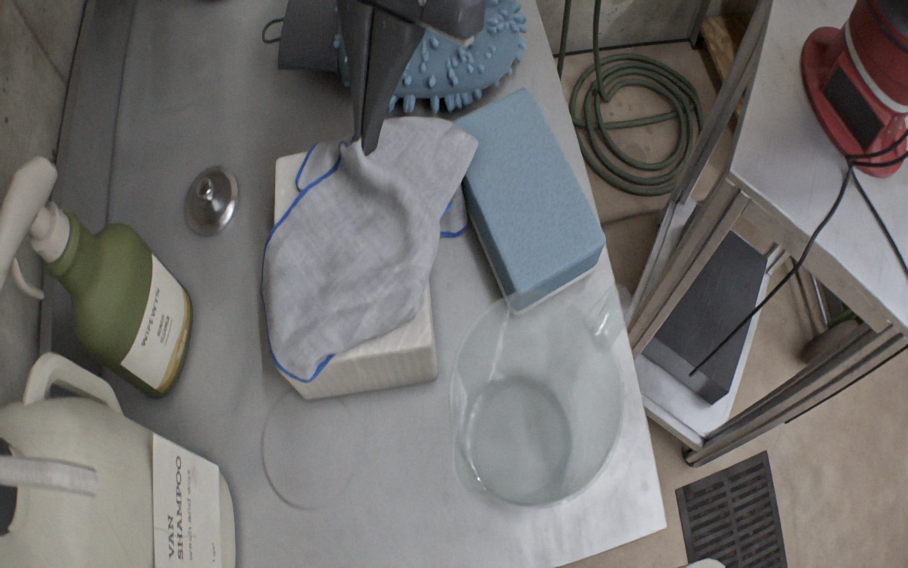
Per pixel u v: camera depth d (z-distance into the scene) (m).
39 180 0.315
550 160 0.538
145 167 0.610
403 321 0.444
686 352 1.203
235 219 0.585
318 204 0.476
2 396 0.380
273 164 0.604
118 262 0.417
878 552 1.254
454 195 0.549
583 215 0.521
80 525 0.269
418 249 0.449
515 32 0.598
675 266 0.827
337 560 0.484
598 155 1.625
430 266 0.449
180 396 0.529
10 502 0.236
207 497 0.432
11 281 0.417
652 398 1.278
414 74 0.575
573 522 0.491
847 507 1.306
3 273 0.292
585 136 1.659
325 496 0.502
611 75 1.705
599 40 1.731
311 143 0.610
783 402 0.879
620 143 1.651
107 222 0.590
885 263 0.580
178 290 0.521
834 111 0.633
